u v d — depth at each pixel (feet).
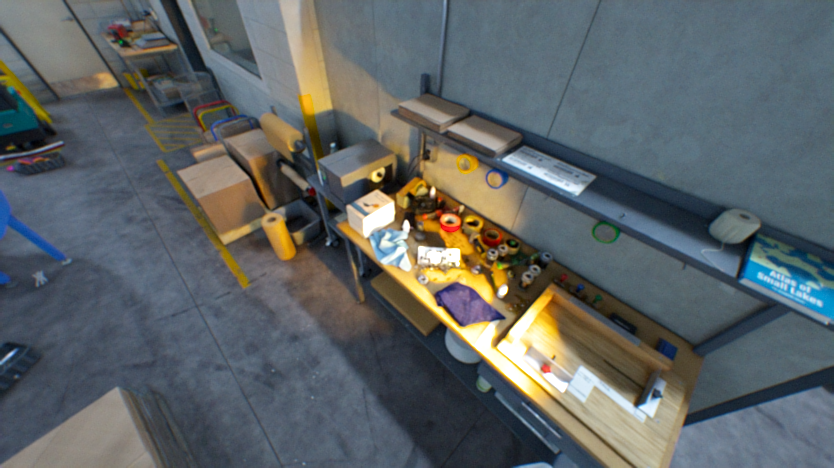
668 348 4.200
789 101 2.625
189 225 9.918
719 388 4.370
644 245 4.113
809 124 2.610
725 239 3.052
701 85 2.957
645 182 3.631
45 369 6.668
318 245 9.408
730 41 2.692
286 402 6.289
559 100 3.966
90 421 4.756
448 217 5.900
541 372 3.872
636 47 3.159
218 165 9.161
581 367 3.943
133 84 17.609
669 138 3.339
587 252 4.807
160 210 10.405
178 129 14.505
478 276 5.023
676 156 3.374
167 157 12.759
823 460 5.794
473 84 4.772
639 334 4.351
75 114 15.371
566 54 3.647
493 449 5.790
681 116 3.176
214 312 7.714
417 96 5.784
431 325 6.608
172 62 17.387
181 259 8.909
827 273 2.760
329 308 7.858
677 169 3.427
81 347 7.023
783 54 2.526
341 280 8.490
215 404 6.240
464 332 4.316
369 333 7.394
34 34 15.037
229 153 9.987
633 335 4.282
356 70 6.740
